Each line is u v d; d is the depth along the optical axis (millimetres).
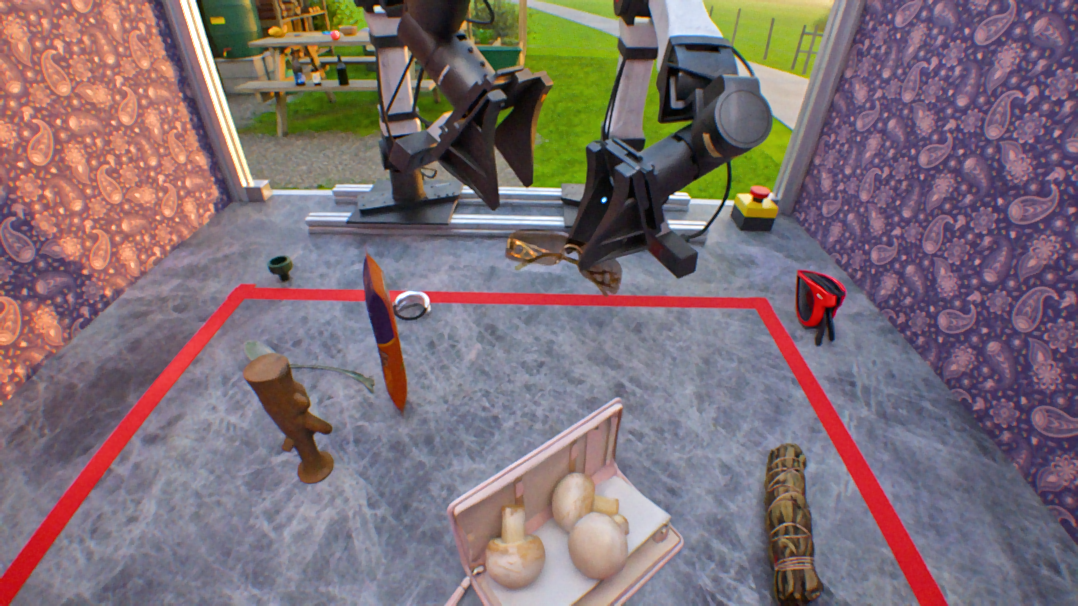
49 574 339
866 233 740
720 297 719
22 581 330
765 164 3649
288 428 385
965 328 547
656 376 575
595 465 433
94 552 360
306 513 411
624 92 705
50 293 544
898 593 366
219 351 577
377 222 809
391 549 390
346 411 511
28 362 513
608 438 424
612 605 356
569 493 375
